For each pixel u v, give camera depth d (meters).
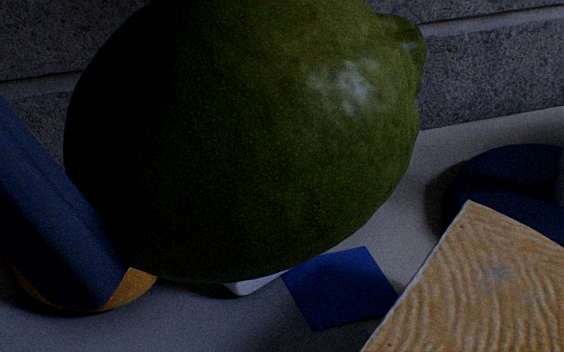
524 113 0.758
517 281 0.539
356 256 0.637
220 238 0.215
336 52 0.212
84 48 0.627
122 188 0.214
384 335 0.503
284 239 0.218
